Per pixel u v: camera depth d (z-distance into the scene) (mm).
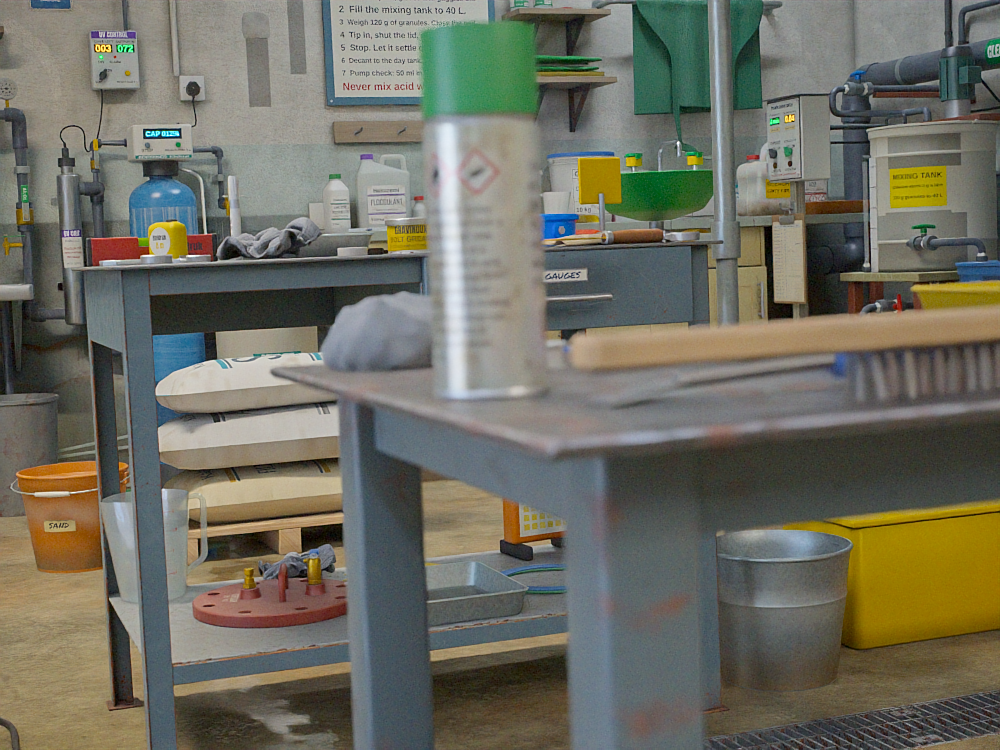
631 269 2520
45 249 5461
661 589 710
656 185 3114
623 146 6206
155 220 5246
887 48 6328
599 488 699
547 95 6080
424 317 1102
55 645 3300
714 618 2635
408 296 1126
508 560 2979
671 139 6278
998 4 5621
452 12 5907
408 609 1122
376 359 1077
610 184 3030
